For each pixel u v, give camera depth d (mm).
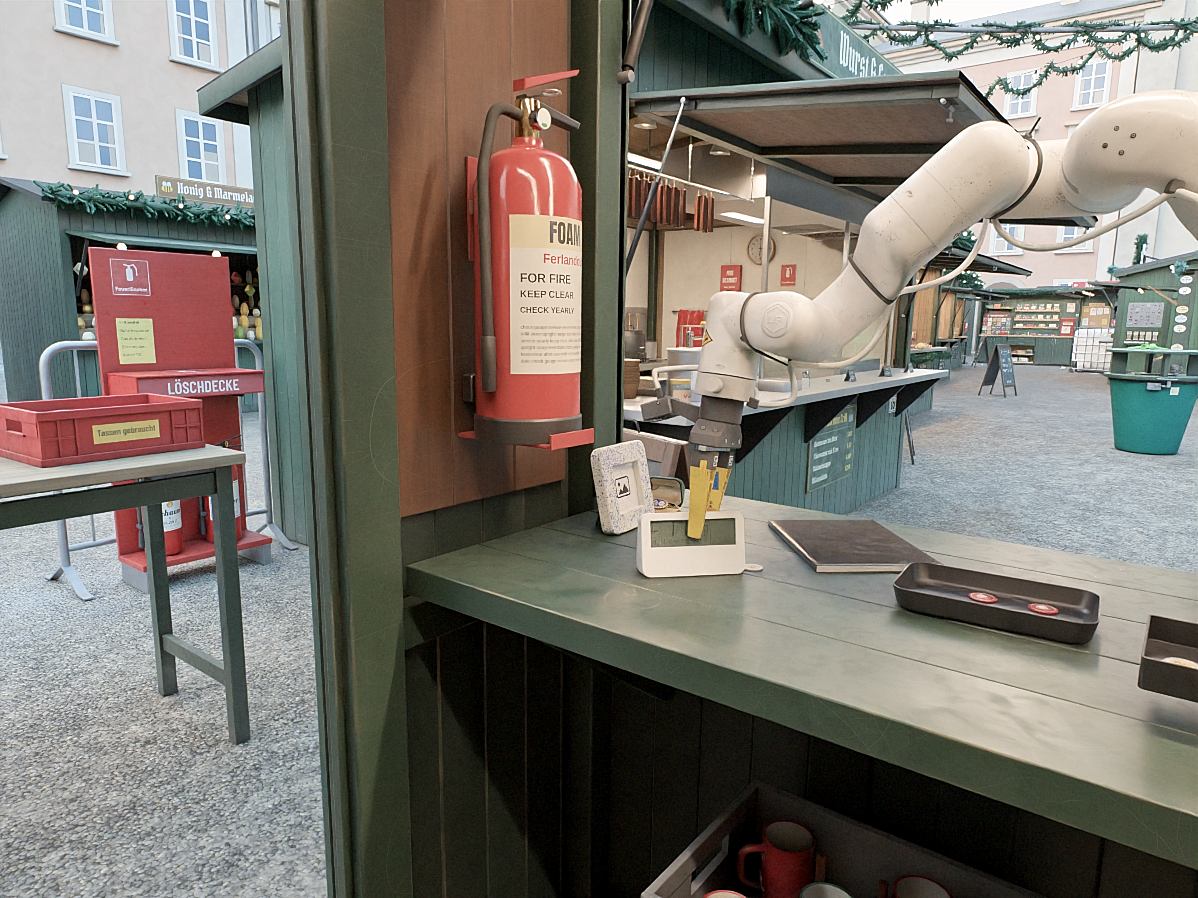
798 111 2573
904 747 625
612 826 1463
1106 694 675
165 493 1979
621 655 796
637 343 6032
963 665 728
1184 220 733
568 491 1346
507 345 994
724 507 1335
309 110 840
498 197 967
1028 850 1009
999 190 791
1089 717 634
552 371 1007
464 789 1223
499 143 1110
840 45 3452
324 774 1019
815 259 5954
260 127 3878
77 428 1899
